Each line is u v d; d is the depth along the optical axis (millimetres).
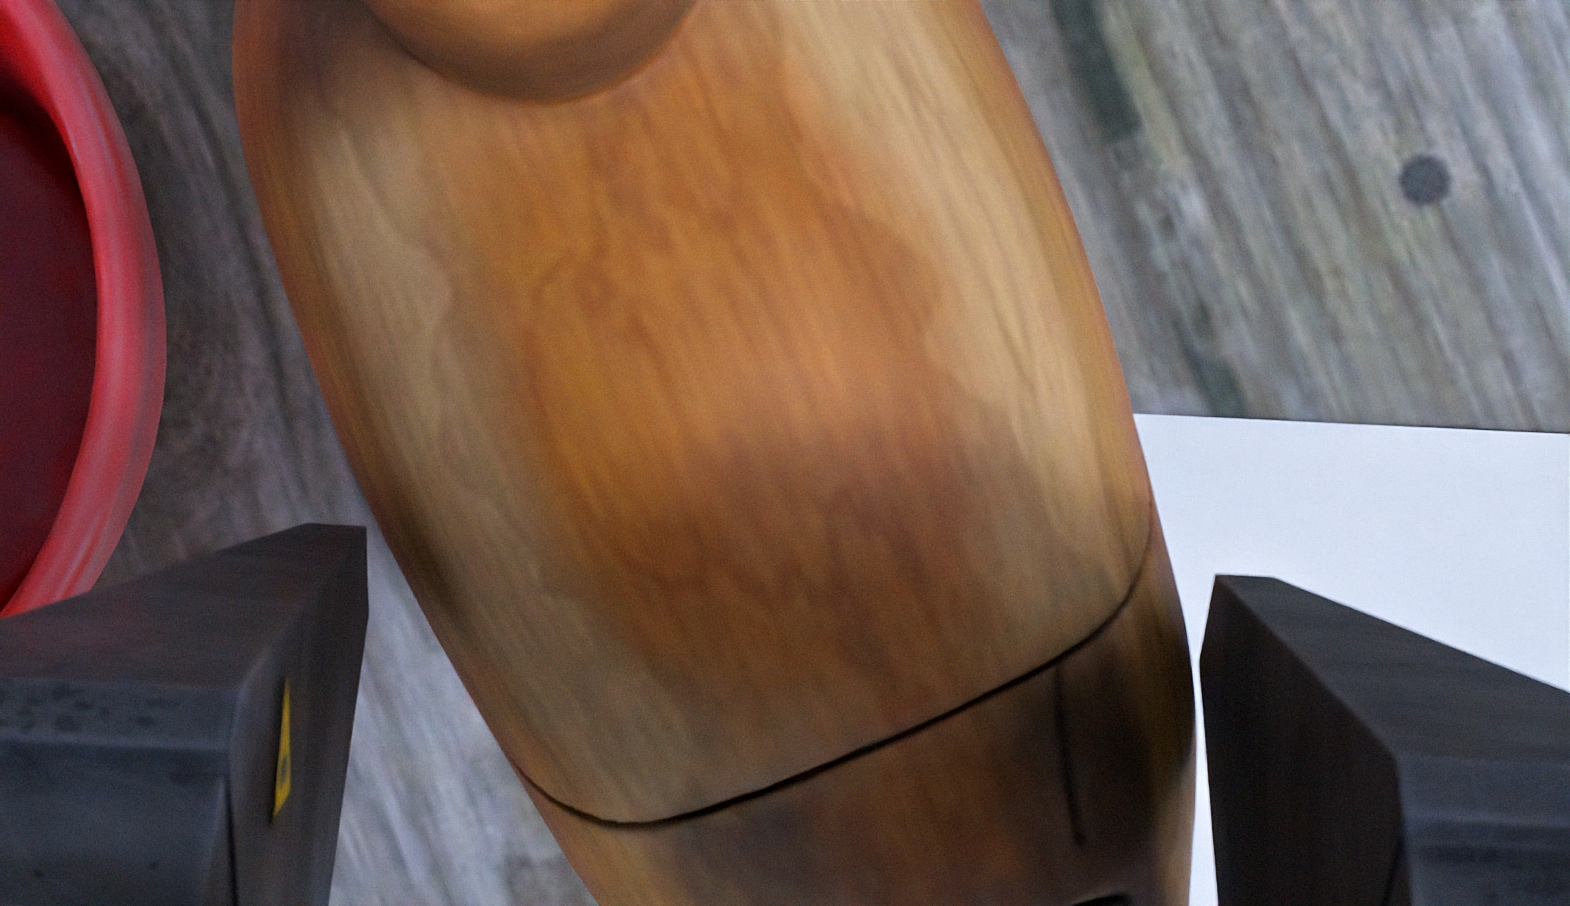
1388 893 244
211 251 459
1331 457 453
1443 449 453
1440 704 265
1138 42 457
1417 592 451
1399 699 266
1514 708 265
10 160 453
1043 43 457
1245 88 456
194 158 460
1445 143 455
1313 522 452
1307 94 456
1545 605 451
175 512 458
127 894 234
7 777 240
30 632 262
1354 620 306
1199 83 456
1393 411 454
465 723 456
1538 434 453
